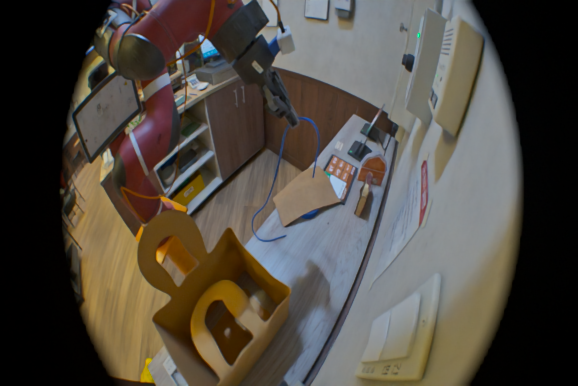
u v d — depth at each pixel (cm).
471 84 8.9
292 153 209.5
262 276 40.8
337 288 53.2
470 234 7.2
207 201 178.5
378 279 29.3
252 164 216.0
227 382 22.0
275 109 28.8
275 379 35.9
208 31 18.0
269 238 63.2
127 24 10.6
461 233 8.5
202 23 17.8
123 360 58.2
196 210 169.8
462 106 11.0
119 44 9.6
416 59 24.0
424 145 29.3
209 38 20.7
